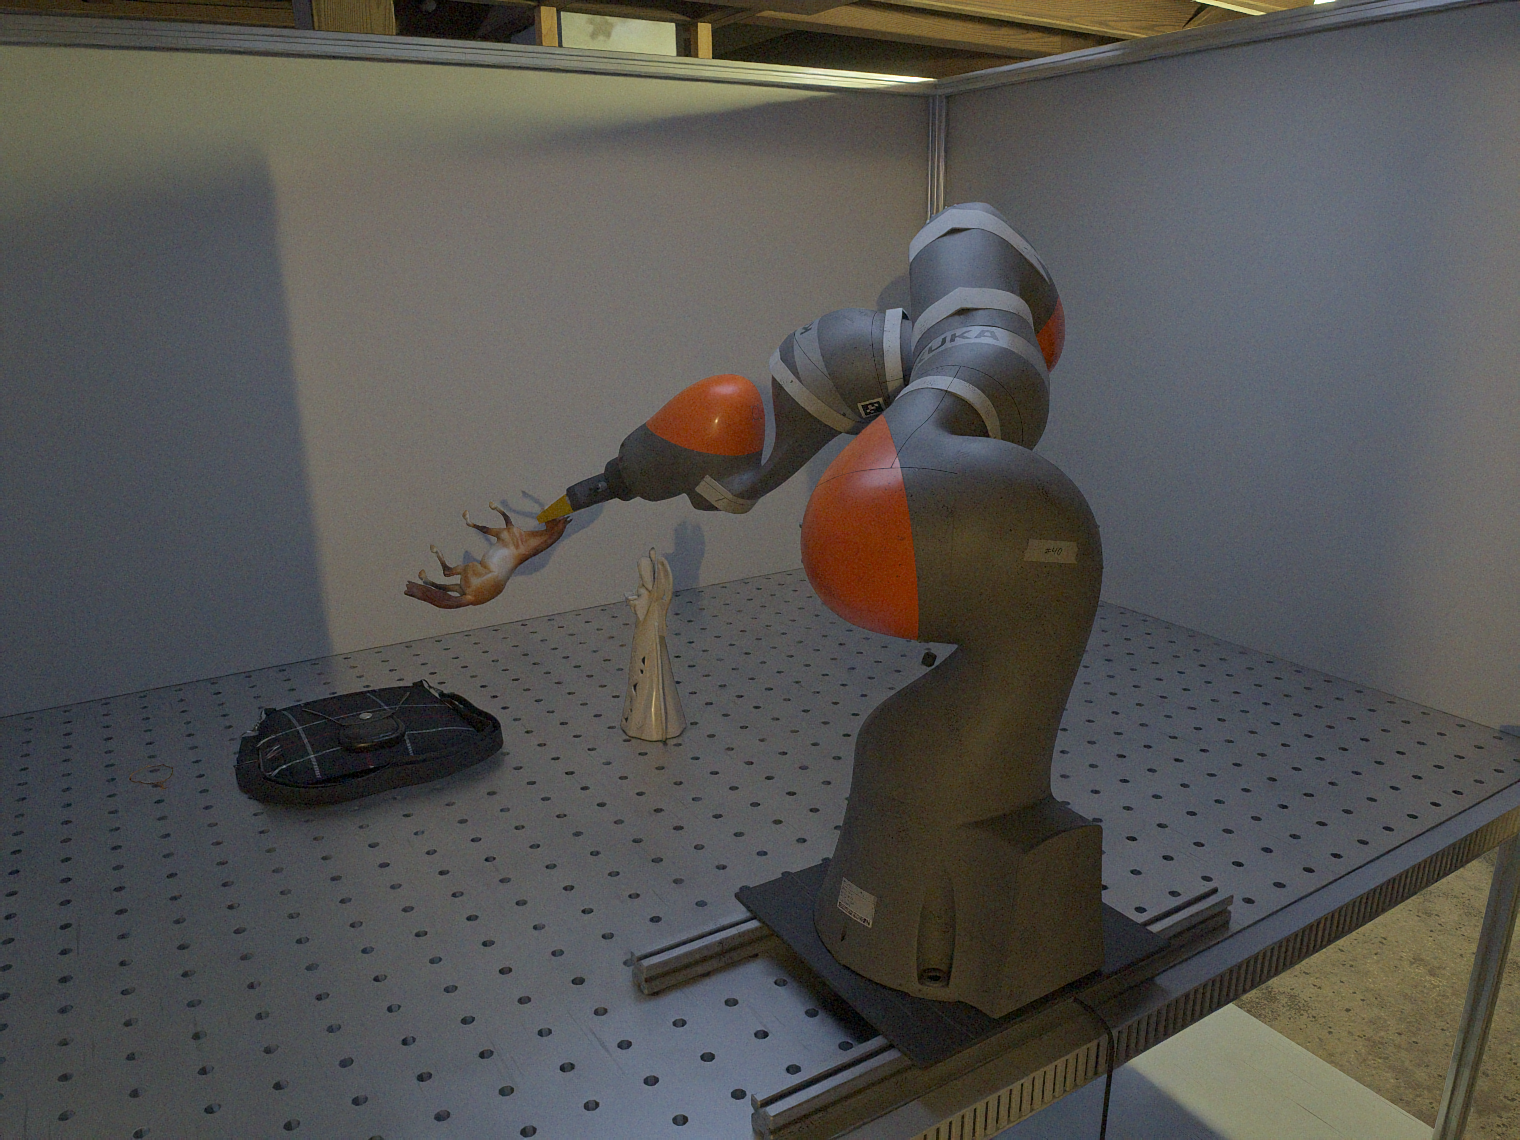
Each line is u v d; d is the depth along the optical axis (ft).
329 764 4.510
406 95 5.469
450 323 5.863
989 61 10.791
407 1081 2.829
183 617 5.509
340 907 3.613
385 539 5.958
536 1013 3.091
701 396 4.372
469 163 5.712
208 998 3.155
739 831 4.071
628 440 4.669
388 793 4.397
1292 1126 5.334
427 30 8.728
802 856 3.893
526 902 3.651
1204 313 5.725
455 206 5.729
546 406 6.259
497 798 4.347
